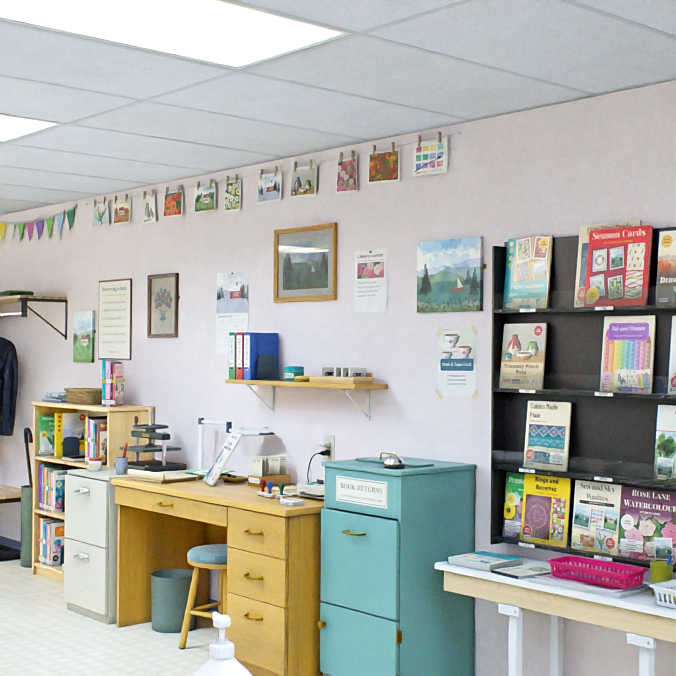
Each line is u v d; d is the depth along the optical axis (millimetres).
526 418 4315
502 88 4008
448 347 4647
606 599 3619
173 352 6223
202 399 6003
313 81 3922
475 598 4519
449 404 4640
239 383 5414
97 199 6889
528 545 4200
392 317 4903
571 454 4153
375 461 4535
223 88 4036
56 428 6707
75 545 5828
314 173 5294
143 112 4457
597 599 3645
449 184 4655
